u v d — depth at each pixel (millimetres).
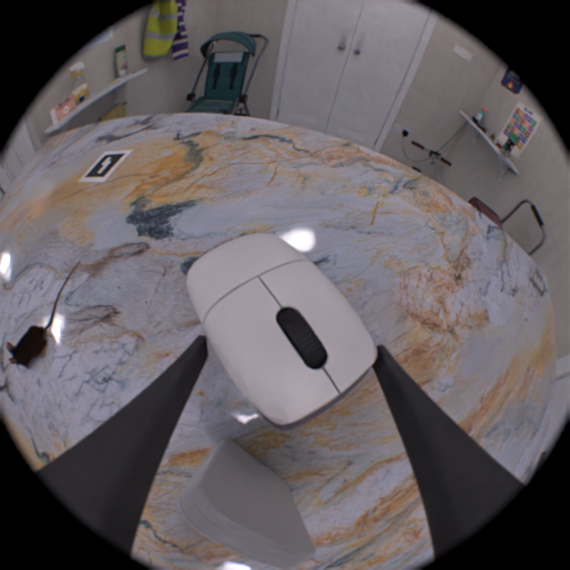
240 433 137
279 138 280
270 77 1286
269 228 209
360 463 134
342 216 228
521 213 619
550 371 187
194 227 200
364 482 126
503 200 763
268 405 74
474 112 890
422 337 185
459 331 193
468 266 234
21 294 134
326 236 214
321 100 1406
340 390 75
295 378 75
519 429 140
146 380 141
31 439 66
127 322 156
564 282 322
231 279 96
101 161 234
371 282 200
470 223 277
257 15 696
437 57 642
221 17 692
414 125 1311
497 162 773
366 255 212
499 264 254
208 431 134
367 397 158
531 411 152
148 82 763
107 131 277
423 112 1164
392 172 285
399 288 202
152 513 87
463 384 169
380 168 283
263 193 227
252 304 88
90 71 318
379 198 252
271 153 260
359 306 189
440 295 207
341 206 235
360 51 889
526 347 199
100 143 257
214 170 236
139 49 477
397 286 203
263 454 132
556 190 318
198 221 203
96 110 558
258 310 86
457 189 1264
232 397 147
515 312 221
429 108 1105
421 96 1044
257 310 86
